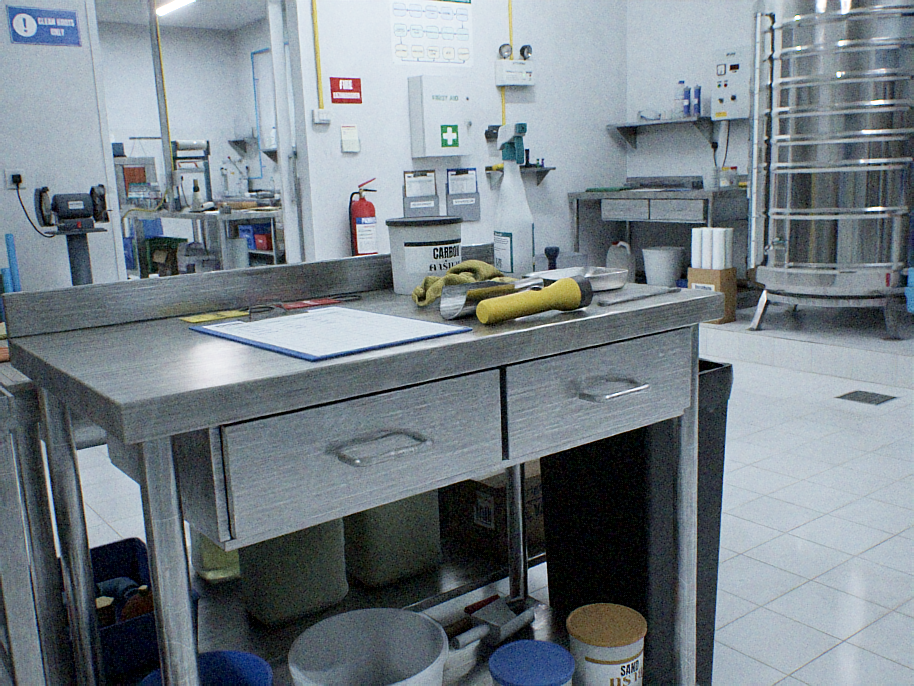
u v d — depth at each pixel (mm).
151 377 926
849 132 4144
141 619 1534
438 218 1472
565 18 5949
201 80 11152
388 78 5198
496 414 1106
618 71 6309
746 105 5440
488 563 1906
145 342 1128
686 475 1387
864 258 4235
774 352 4515
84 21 4182
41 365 1060
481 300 1195
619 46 6282
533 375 1135
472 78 5558
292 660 1225
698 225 6066
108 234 4372
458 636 1563
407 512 1821
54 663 1336
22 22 4026
